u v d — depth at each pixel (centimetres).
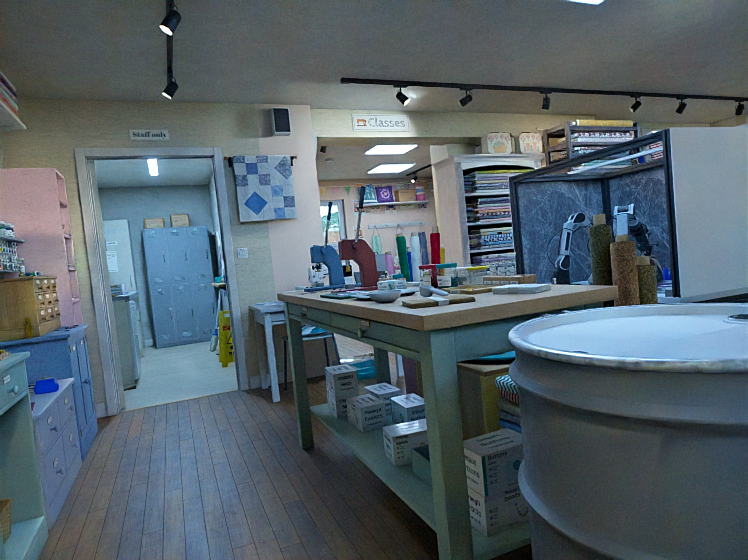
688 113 642.7
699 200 222.3
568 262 292.2
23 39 286.6
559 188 340.8
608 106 567.5
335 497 222.5
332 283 277.0
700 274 223.3
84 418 320.0
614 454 77.3
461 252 521.4
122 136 398.7
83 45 300.9
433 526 152.6
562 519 86.8
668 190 219.9
